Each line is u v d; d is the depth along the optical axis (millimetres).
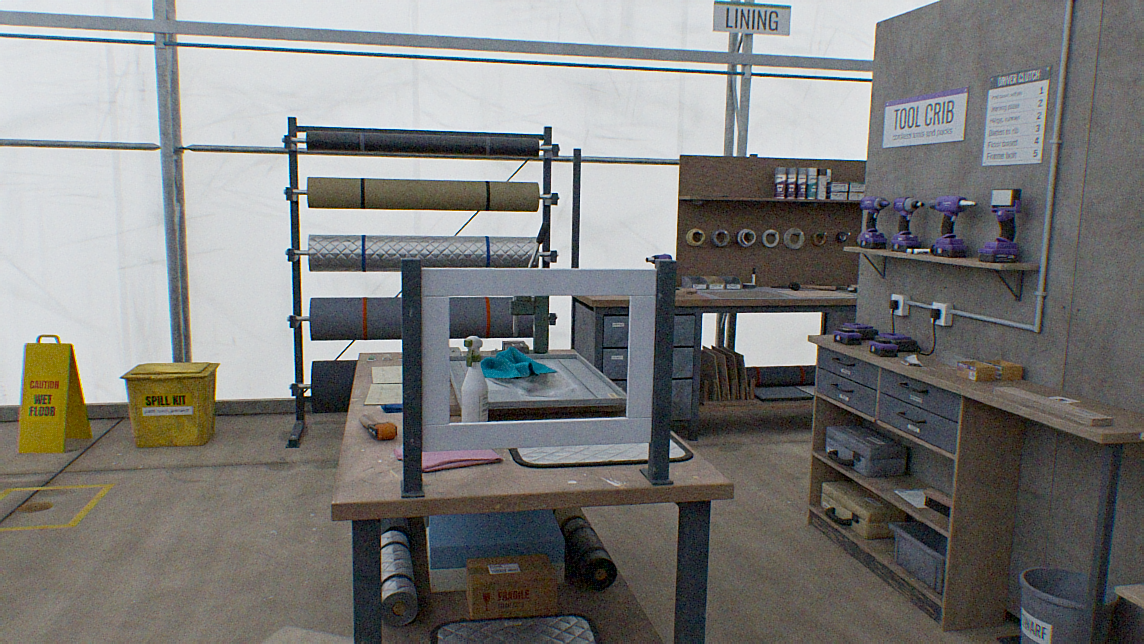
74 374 5084
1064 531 2847
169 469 4697
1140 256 2546
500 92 5966
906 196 3693
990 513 3045
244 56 5597
